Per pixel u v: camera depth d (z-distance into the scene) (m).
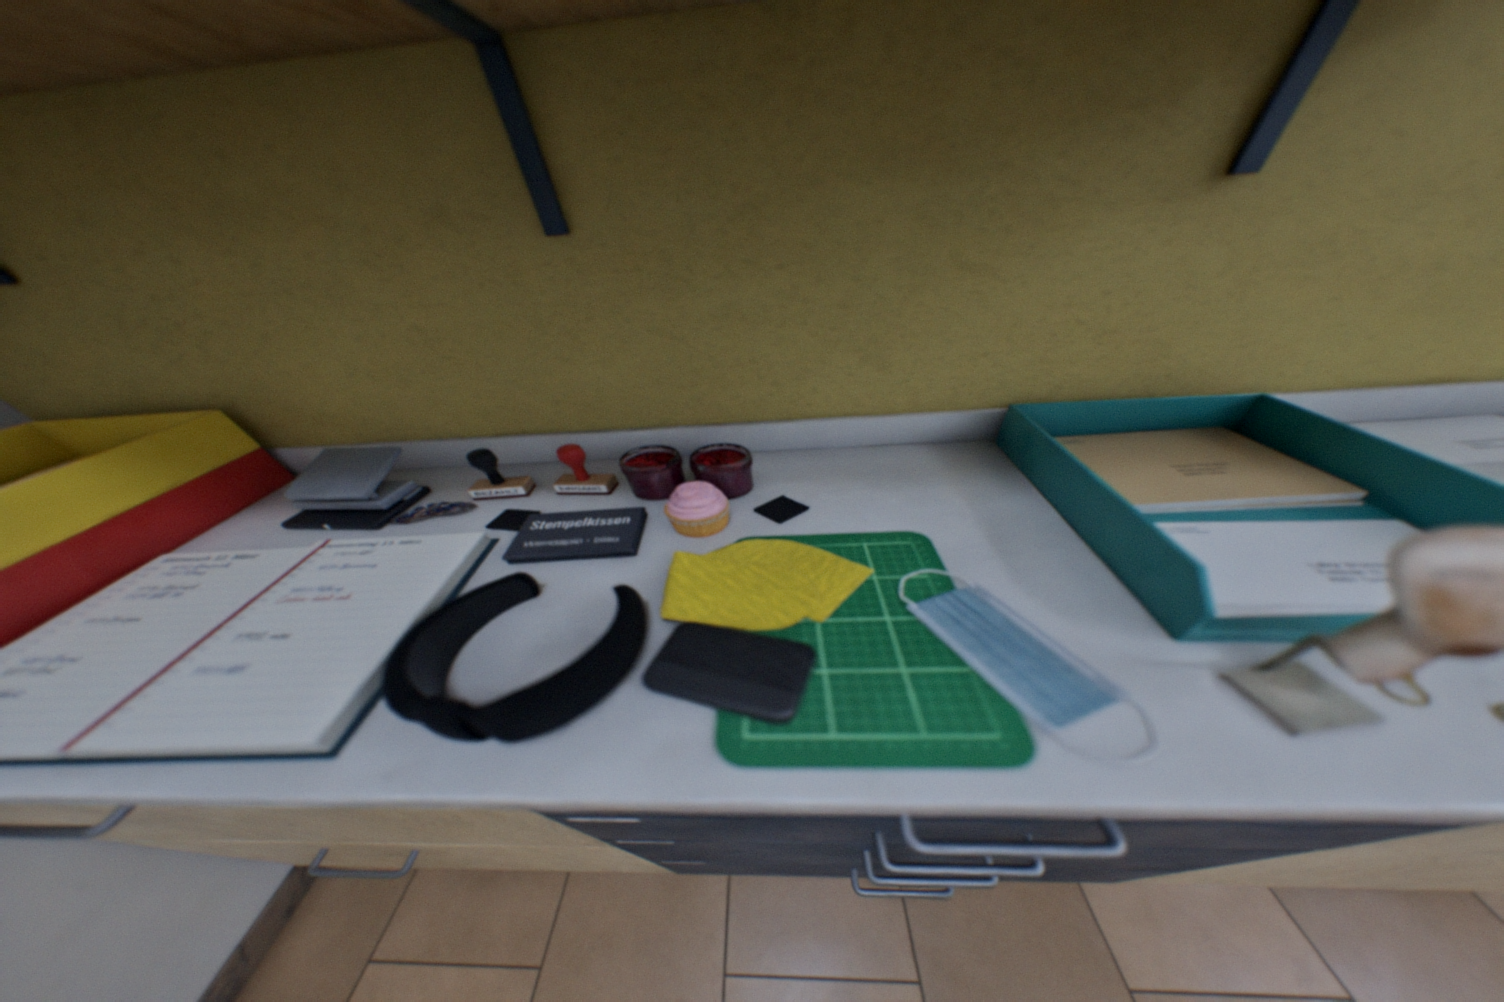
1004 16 0.317
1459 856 0.449
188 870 0.722
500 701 0.255
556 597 0.389
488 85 0.342
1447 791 0.223
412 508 0.539
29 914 0.572
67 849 0.605
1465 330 0.470
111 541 0.453
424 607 0.369
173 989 0.696
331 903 0.865
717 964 0.754
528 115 0.357
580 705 0.273
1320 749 0.243
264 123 0.369
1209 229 0.409
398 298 0.471
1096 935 0.749
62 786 0.280
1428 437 0.496
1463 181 0.379
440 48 0.335
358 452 0.537
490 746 0.280
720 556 0.412
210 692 0.311
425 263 0.445
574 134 0.369
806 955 0.755
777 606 0.350
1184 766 0.241
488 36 0.314
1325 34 0.312
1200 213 0.400
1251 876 0.625
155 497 0.488
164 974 0.687
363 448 0.540
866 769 0.252
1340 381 0.515
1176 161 0.374
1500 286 0.438
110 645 0.370
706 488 0.433
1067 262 0.431
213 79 0.350
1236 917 0.754
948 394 0.539
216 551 0.492
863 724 0.271
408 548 0.440
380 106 0.359
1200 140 0.363
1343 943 0.720
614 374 0.530
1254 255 0.423
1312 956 0.711
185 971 0.711
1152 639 0.309
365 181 0.396
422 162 0.385
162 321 0.495
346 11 0.276
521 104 0.349
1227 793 0.229
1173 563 0.304
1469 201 0.389
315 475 0.518
